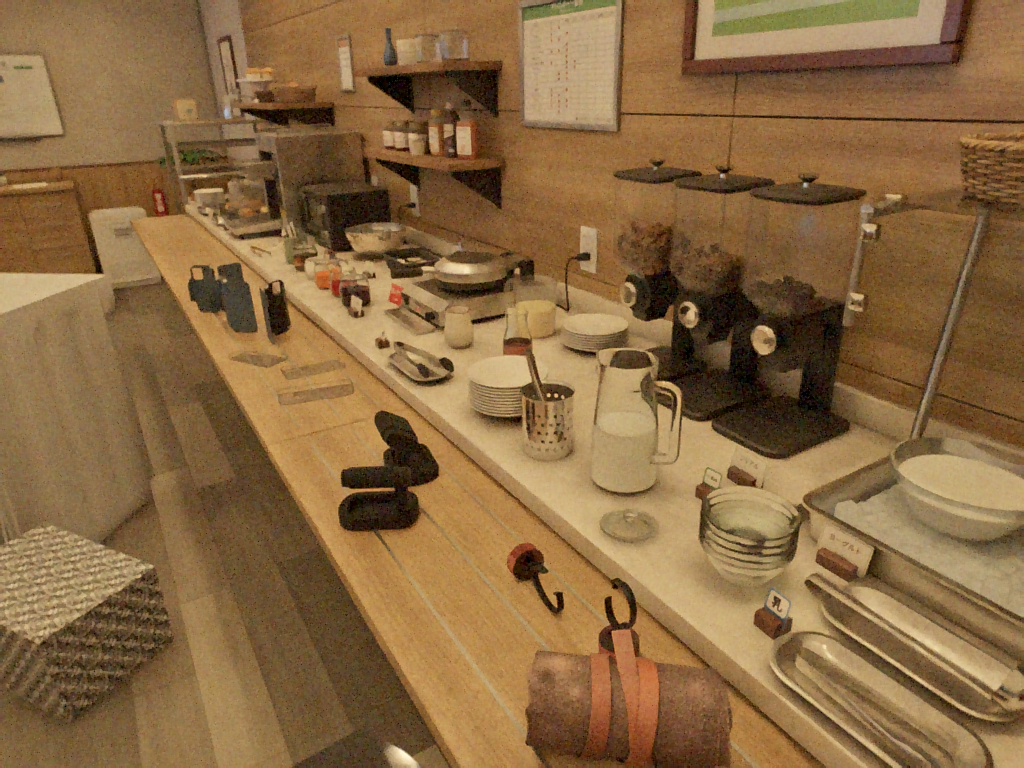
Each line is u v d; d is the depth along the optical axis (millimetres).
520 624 905
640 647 863
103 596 1793
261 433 1433
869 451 1198
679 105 1513
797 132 1284
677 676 700
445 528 1106
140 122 5659
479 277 1886
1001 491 909
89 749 1677
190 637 2011
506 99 2090
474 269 1885
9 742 1702
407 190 2878
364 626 2032
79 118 5443
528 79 1963
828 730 689
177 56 5647
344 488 1224
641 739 667
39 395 2170
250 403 1574
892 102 1127
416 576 999
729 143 1422
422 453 1307
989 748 667
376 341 1738
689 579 902
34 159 5380
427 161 2196
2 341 2033
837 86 1199
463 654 858
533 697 695
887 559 869
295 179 3018
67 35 5245
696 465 1169
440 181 2596
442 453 1334
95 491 2422
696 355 1615
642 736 667
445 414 1378
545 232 2071
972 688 730
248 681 1855
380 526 1101
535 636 883
